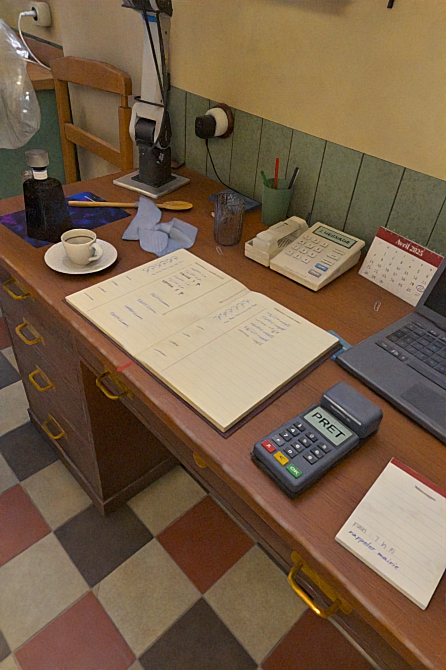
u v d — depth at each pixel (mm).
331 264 925
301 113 1033
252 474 585
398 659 528
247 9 1030
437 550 518
